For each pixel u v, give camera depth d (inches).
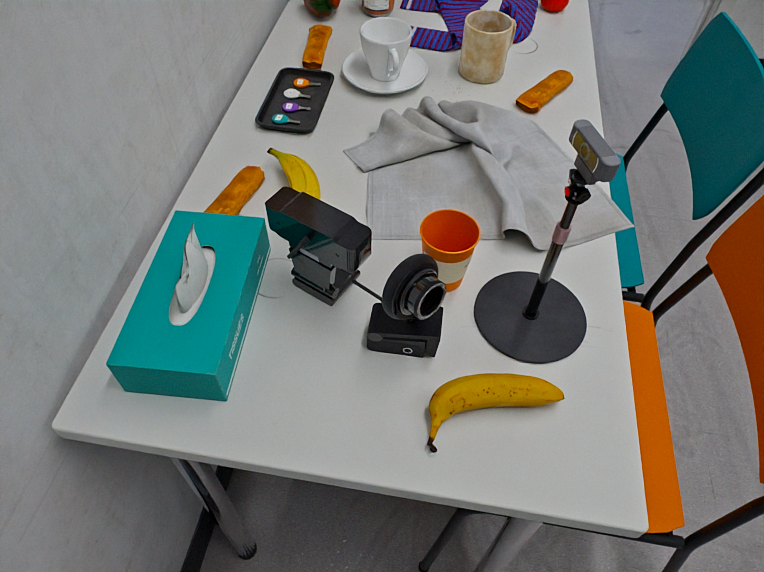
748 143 36.29
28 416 23.73
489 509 22.66
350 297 28.36
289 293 28.43
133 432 23.80
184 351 23.52
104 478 30.46
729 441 55.09
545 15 46.36
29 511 24.68
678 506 33.90
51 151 22.83
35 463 24.61
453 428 24.22
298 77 39.94
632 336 41.48
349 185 33.38
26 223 22.02
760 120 35.90
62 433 24.03
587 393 25.38
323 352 26.38
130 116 28.01
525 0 47.58
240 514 49.92
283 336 26.87
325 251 24.97
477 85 40.00
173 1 30.47
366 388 25.29
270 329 27.09
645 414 37.80
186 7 31.95
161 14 29.48
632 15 106.55
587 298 28.65
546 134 36.56
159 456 36.82
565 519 22.13
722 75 41.51
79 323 26.30
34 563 25.54
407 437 23.93
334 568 47.43
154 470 36.38
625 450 23.79
